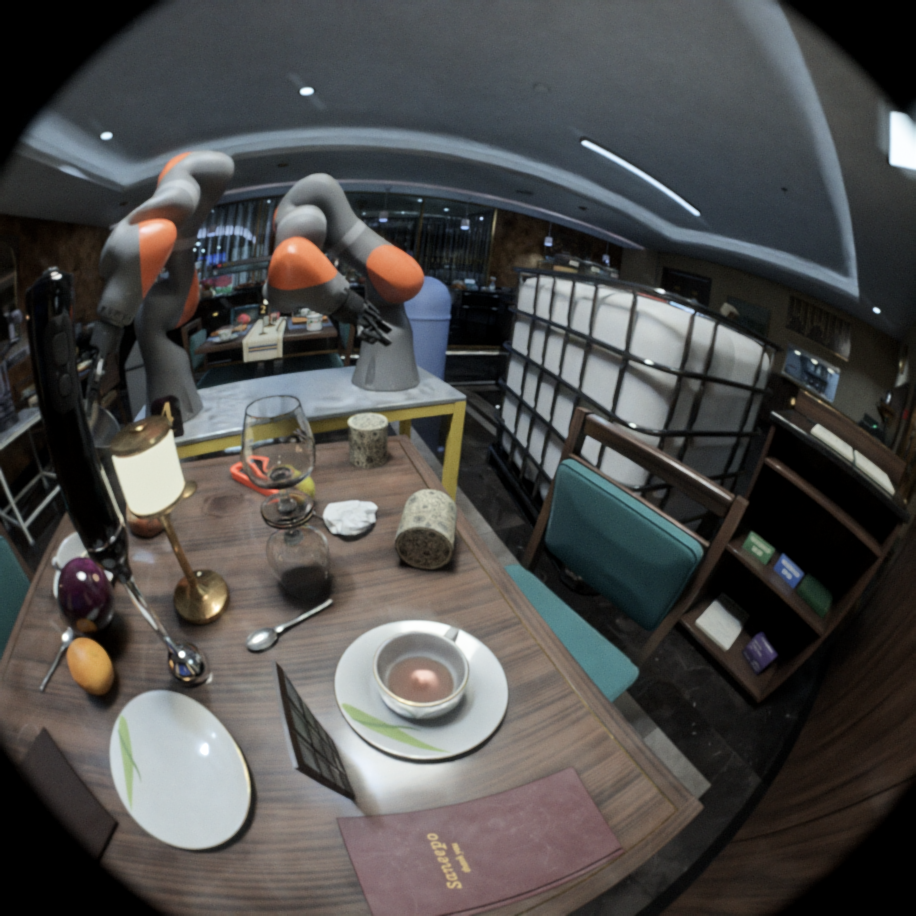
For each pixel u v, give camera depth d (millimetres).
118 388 1696
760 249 3032
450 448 1249
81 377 1175
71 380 107
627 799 190
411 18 570
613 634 1226
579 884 102
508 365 1977
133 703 159
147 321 616
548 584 1464
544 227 5514
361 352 1151
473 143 2619
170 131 920
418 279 1013
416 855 135
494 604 441
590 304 1260
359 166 2856
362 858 121
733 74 431
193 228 555
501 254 5488
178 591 328
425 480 679
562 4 399
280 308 665
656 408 1072
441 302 2648
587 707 307
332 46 712
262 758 196
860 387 2484
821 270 2209
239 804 130
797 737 488
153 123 686
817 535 893
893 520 397
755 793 399
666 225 4183
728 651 984
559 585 1462
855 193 480
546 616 747
